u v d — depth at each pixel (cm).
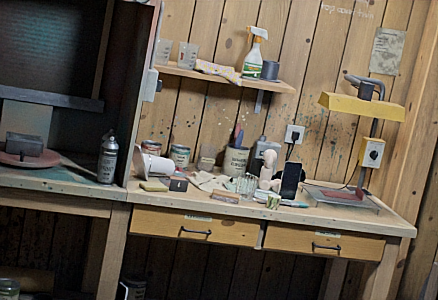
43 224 375.9
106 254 324.6
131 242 386.8
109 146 313.9
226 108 380.6
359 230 340.1
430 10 386.4
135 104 315.9
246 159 370.8
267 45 377.2
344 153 398.4
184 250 393.6
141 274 374.6
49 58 341.4
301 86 385.6
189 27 367.6
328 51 384.1
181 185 329.1
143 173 334.1
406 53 392.4
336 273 400.3
